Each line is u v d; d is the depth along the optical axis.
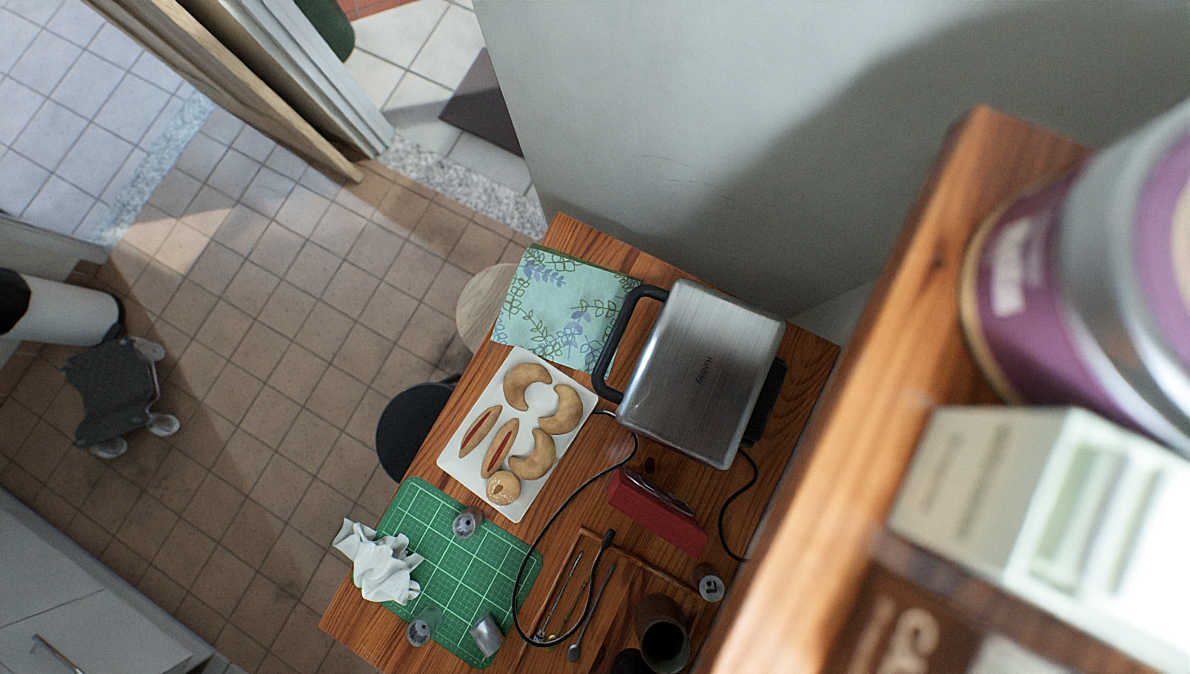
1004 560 0.145
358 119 1.493
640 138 0.679
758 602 0.201
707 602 0.643
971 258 0.212
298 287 1.605
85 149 1.786
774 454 0.671
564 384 0.698
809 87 0.450
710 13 0.430
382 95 1.720
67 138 1.803
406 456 1.018
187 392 1.567
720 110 0.541
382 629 0.672
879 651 0.172
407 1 1.788
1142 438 0.162
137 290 1.655
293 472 1.486
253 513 1.473
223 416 1.543
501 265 1.079
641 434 0.589
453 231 1.594
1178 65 0.295
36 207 1.756
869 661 0.174
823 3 0.370
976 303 0.203
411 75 1.725
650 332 0.686
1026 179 0.224
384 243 1.608
